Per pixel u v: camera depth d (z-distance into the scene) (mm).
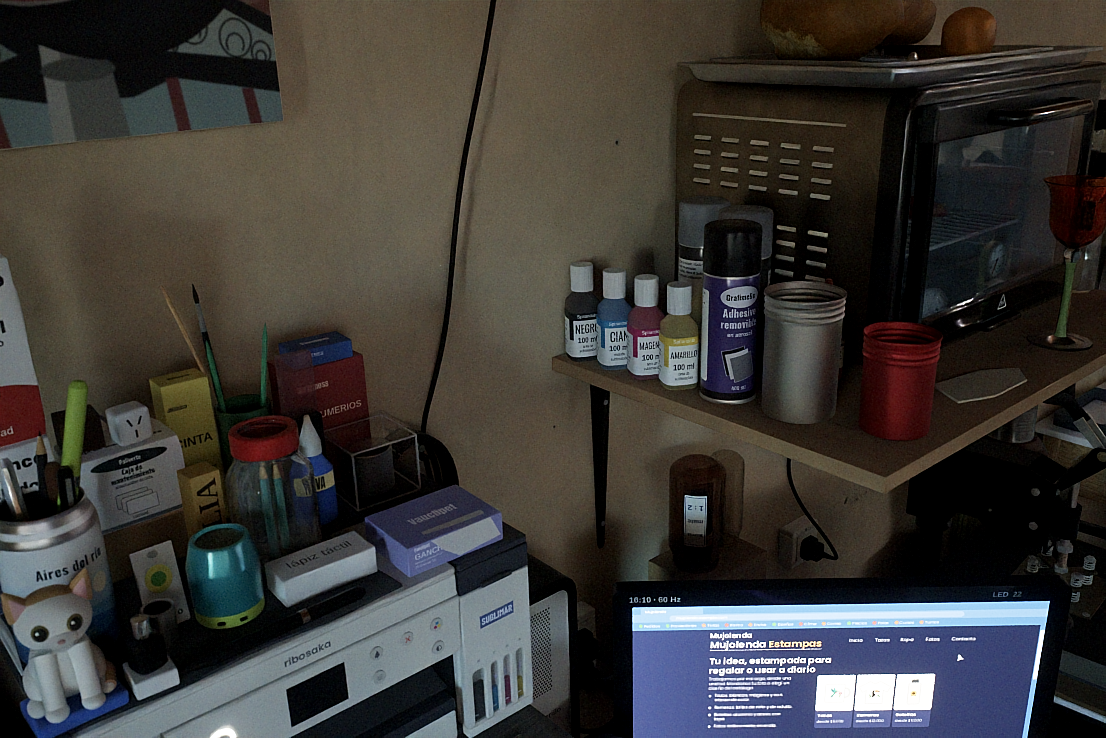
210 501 770
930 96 1066
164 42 853
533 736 865
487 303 1199
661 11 1270
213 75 887
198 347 974
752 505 1685
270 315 1016
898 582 1127
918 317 1123
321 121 1001
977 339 1302
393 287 1106
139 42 840
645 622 1142
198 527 768
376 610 756
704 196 1240
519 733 869
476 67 1107
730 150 1248
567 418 1339
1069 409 1661
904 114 1057
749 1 1374
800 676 1163
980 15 1247
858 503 1928
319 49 981
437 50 1069
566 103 1204
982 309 1223
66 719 616
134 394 943
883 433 1013
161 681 651
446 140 1104
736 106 1225
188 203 933
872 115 1087
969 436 1035
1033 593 1116
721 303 1080
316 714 739
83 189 870
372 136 1043
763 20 1268
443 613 799
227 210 959
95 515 666
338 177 1029
